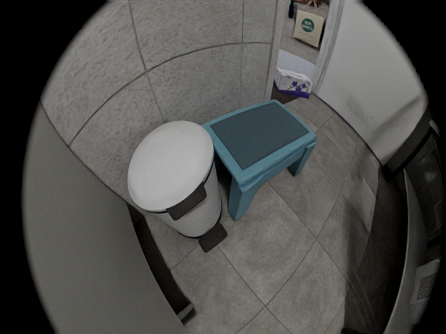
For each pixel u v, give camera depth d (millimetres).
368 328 231
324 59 604
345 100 680
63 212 73
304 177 544
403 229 411
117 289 133
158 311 195
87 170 176
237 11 155
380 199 511
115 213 252
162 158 201
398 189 558
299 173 551
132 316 124
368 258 387
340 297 342
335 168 575
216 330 326
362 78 417
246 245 438
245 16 176
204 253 425
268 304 361
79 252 87
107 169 239
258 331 324
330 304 338
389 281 303
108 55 76
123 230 255
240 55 290
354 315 292
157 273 390
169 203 200
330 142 653
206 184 250
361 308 297
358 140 712
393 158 545
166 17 97
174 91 261
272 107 408
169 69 207
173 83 242
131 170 207
